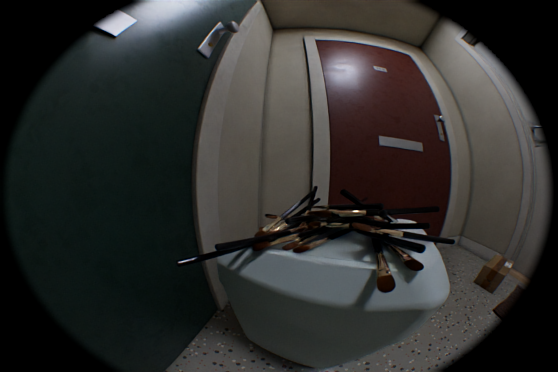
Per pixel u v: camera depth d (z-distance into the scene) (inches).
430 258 3.15
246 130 24.34
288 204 33.79
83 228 3.28
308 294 4.19
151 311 5.38
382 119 26.52
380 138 27.20
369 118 27.17
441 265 2.68
